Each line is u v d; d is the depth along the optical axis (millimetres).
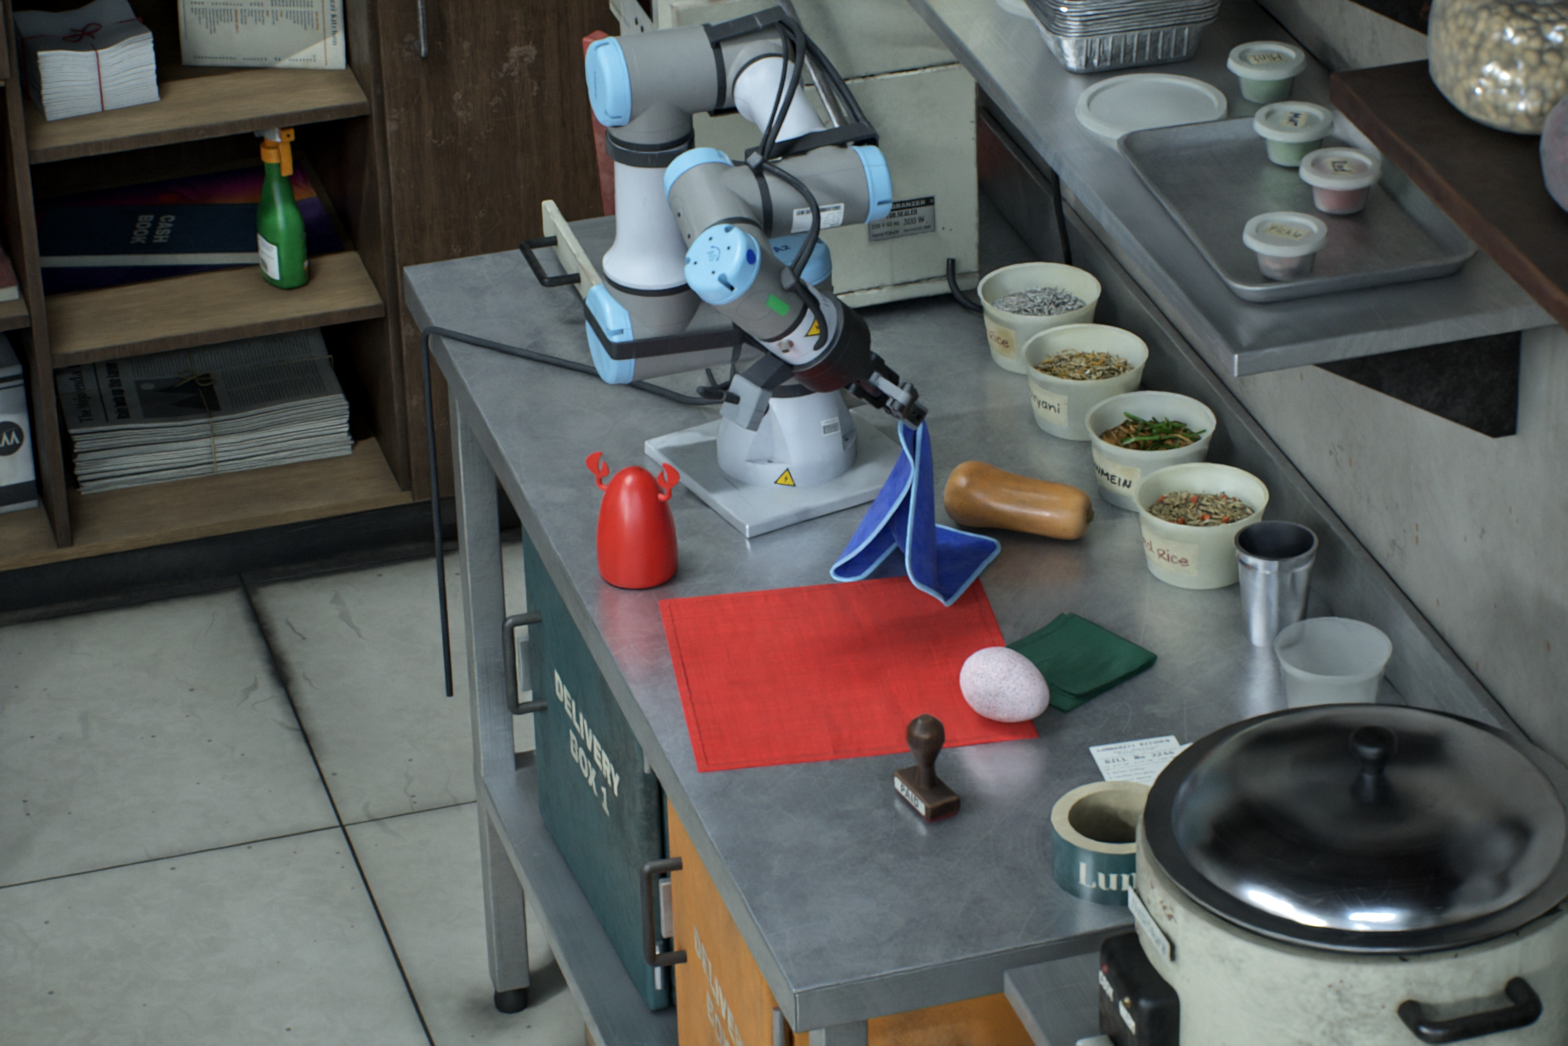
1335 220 3535
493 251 5697
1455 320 3386
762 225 3801
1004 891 3590
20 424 5760
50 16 5656
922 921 3556
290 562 5875
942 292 4498
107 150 5528
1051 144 3678
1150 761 3748
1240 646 3912
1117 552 4062
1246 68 3718
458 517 4718
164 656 5680
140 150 6084
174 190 6045
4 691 5615
